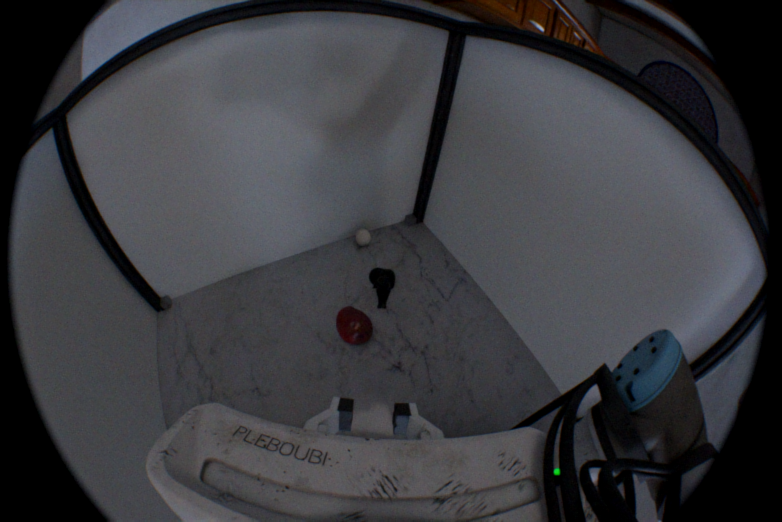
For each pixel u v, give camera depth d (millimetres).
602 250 305
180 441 52
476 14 849
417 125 543
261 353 454
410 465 79
